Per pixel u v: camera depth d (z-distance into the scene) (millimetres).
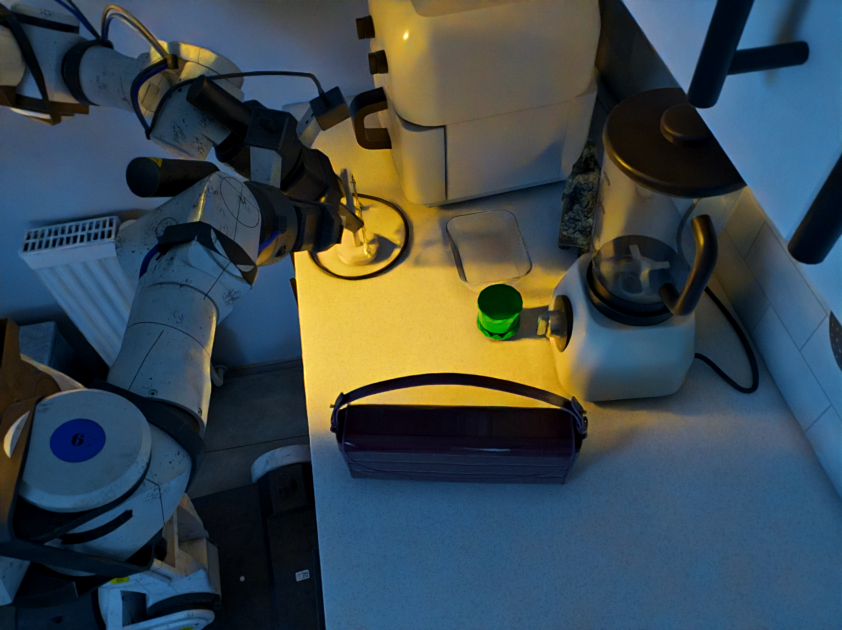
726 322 926
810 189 262
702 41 321
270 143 672
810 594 715
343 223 823
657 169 585
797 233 211
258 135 677
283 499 1529
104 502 366
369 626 720
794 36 257
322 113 808
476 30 848
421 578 746
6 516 334
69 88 828
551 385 882
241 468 1809
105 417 390
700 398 859
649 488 793
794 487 785
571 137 1014
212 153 1328
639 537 760
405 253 1030
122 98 798
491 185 1054
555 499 791
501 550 760
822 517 762
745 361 888
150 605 1290
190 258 509
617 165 602
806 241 208
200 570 1208
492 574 745
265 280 1657
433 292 983
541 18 856
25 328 1548
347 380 902
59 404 387
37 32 810
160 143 763
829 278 260
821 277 265
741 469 801
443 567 752
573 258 1007
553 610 720
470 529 776
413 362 913
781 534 754
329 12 1137
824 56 243
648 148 600
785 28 261
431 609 726
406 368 908
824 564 732
